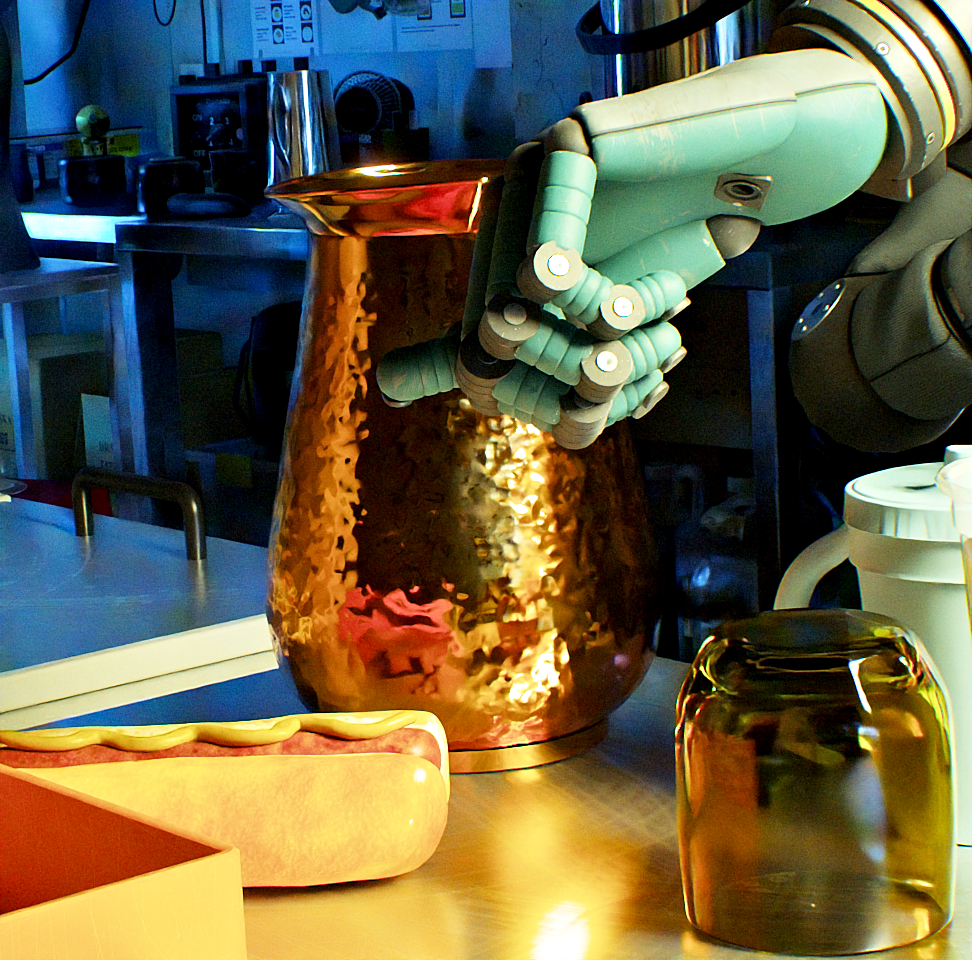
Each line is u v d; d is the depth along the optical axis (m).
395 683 0.937
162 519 4.515
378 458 0.934
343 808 0.820
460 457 0.926
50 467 4.931
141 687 1.358
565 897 0.822
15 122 5.911
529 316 0.729
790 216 0.778
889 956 0.756
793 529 3.386
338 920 0.814
